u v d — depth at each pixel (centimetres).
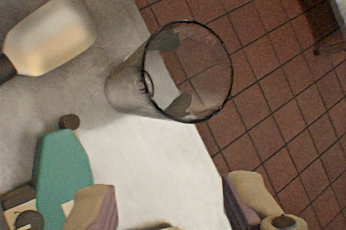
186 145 49.5
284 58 177.3
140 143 46.7
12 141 40.1
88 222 10.8
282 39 177.3
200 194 50.2
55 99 42.3
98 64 44.7
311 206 182.0
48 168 37.7
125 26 46.4
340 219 190.7
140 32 47.2
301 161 179.6
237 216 11.3
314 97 185.2
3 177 39.6
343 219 191.8
